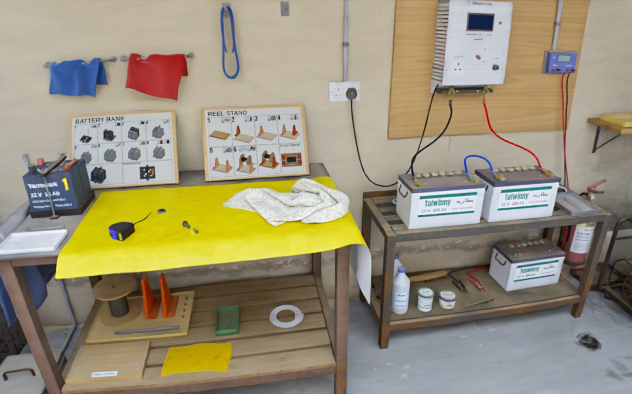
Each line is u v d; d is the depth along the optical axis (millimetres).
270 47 1767
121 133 1736
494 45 1780
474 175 1846
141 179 1726
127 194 1655
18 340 1930
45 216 1467
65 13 1578
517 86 2002
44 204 1453
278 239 1319
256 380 1602
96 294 1780
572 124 2157
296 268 2229
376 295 2148
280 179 1795
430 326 2136
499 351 1962
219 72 1773
